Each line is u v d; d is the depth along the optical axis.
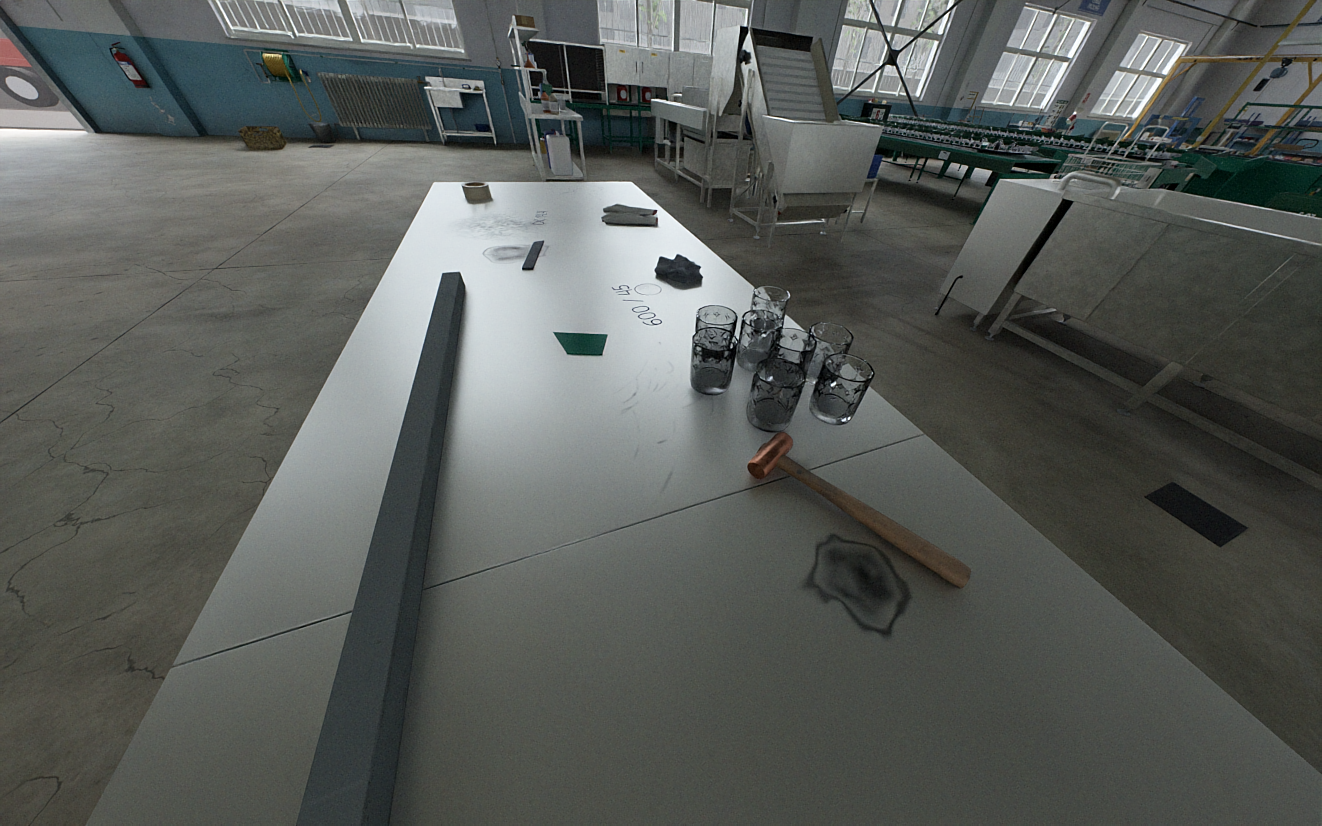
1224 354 1.687
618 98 7.361
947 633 0.396
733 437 0.596
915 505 0.519
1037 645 0.393
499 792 0.288
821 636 0.386
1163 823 0.299
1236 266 1.612
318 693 0.325
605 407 0.630
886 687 0.356
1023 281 2.338
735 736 0.322
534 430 0.579
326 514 0.451
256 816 0.271
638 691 0.341
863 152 3.484
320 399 0.599
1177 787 0.316
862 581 0.432
